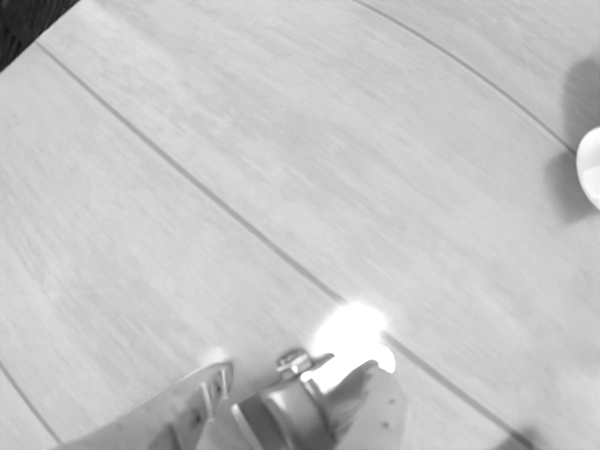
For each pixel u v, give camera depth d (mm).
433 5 160
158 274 129
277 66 151
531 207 131
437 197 133
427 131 141
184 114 146
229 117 145
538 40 155
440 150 138
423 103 144
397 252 129
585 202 131
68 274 130
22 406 116
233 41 156
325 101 145
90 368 120
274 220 133
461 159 137
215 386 98
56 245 133
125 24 164
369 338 121
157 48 157
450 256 128
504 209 131
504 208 132
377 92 146
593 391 111
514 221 130
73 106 151
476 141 139
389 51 152
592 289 121
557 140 139
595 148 107
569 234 128
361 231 131
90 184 140
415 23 157
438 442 110
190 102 147
